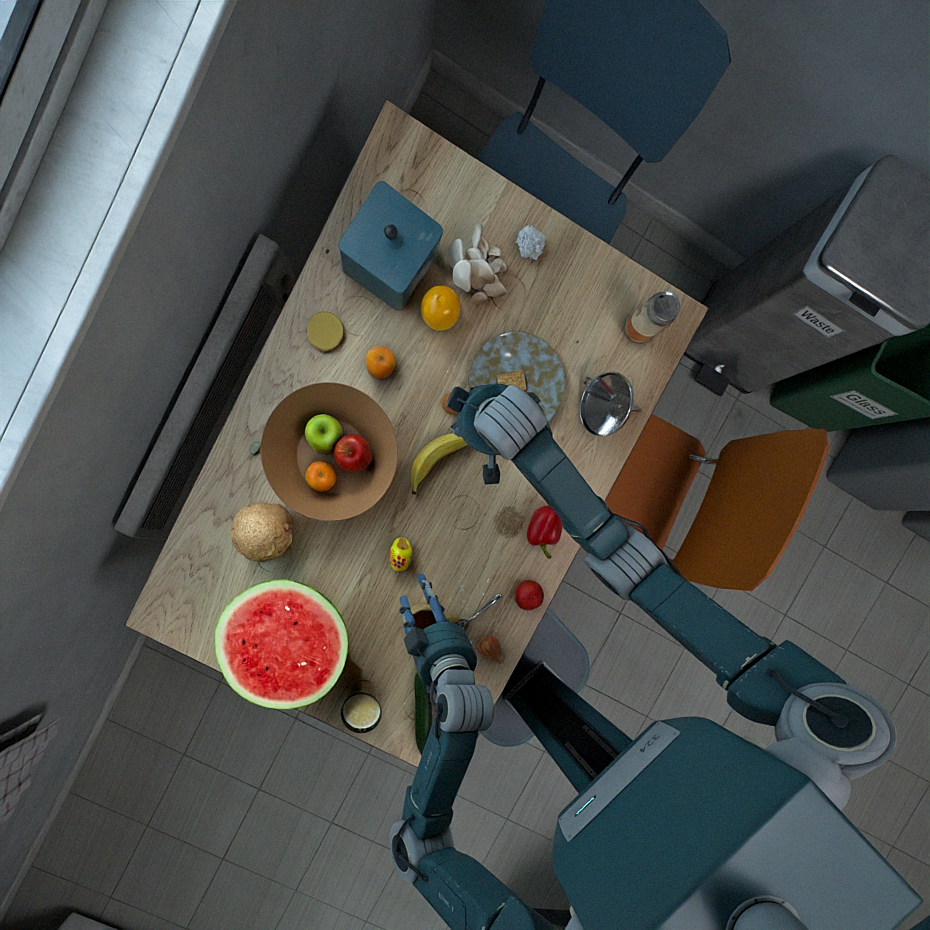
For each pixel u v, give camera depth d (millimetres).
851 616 1999
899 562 1993
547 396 1081
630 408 993
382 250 954
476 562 1114
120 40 721
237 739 1859
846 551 1972
